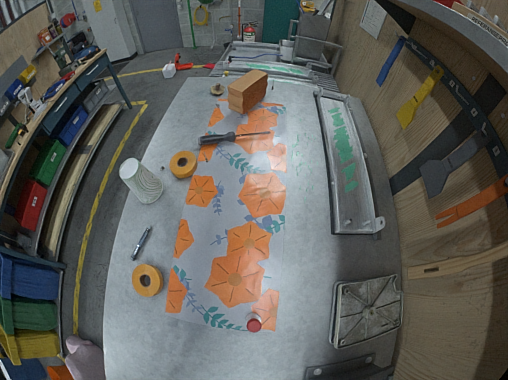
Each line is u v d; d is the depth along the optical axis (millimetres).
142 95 1999
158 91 2026
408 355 177
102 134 1506
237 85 472
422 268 225
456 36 91
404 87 379
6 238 470
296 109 577
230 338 274
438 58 213
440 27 126
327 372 220
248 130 519
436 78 211
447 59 184
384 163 509
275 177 450
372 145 525
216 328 284
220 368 236
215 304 308
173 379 205
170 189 424
